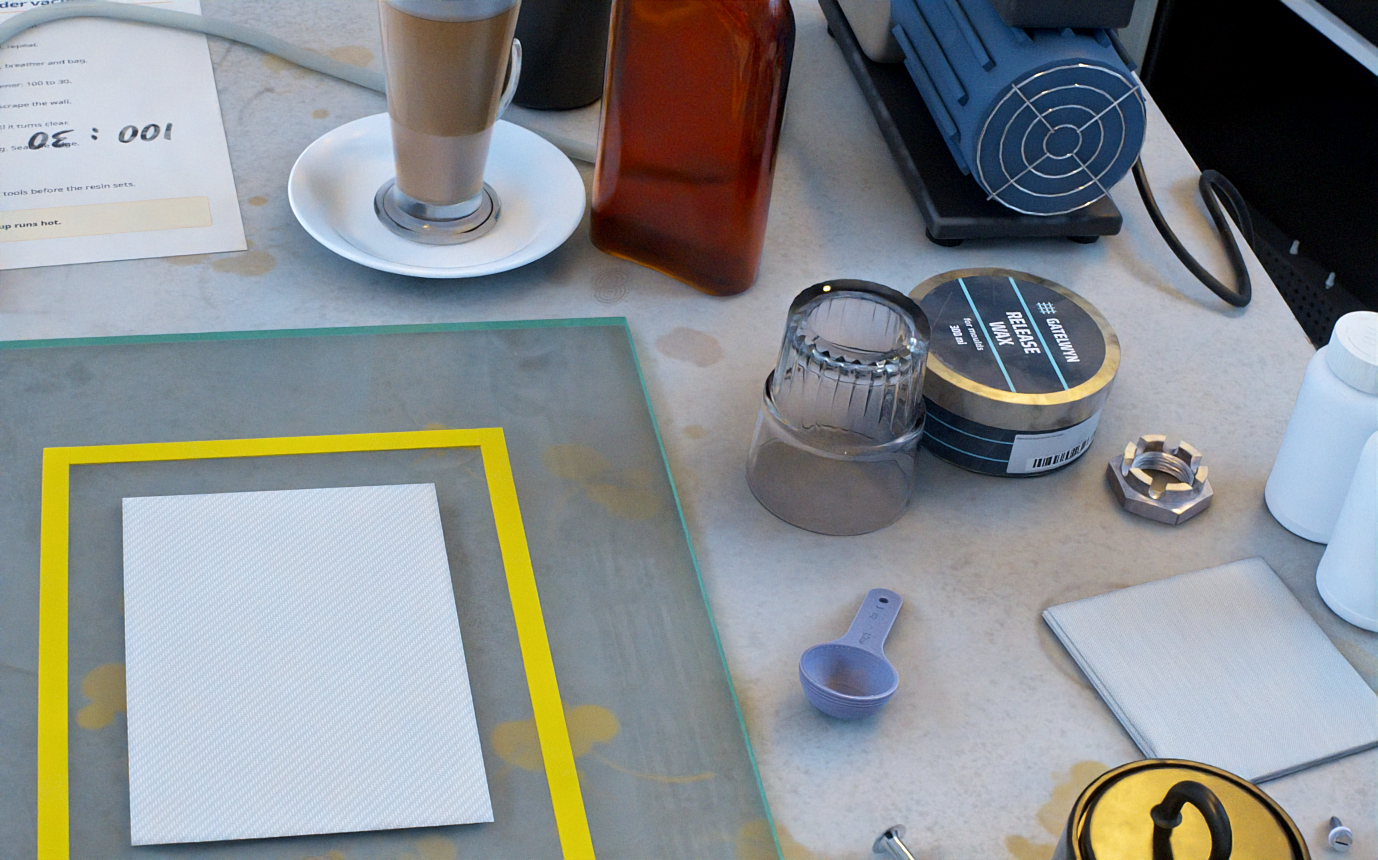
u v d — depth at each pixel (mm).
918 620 995
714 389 1106
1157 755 938
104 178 1190
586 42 1261
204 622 938
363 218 1176
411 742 900
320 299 1128
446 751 898
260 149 1227
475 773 891
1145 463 1088
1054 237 1242
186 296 1119
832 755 928
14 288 1109
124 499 991
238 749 886
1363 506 990
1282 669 986
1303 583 1041
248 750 887
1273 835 738
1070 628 993
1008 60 1147
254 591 956
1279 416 1139
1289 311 1213
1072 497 1071
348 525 994
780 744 929
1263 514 1077
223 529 983
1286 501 1061
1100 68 1137
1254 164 2987
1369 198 2956
